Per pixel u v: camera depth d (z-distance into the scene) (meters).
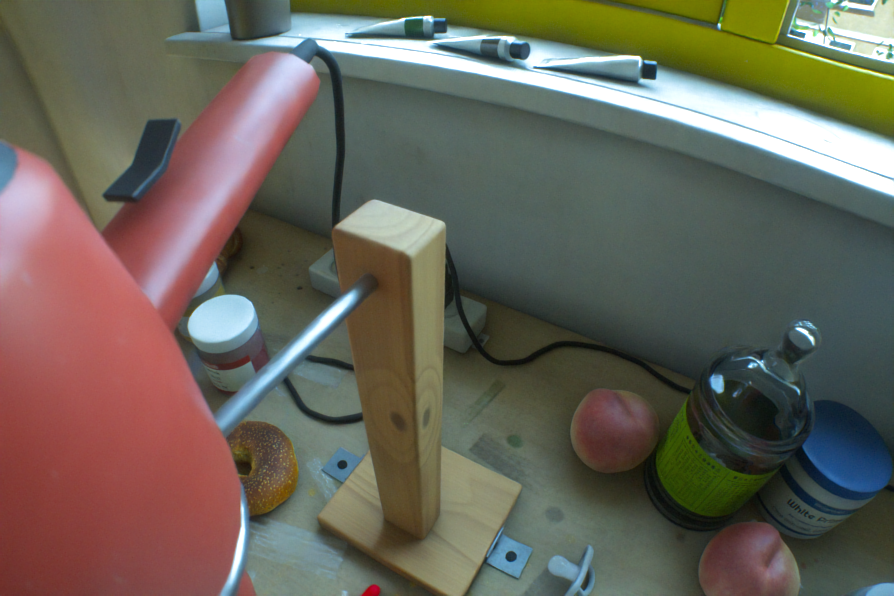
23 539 0.051
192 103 0.717
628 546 0.389
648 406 0.420
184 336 0.542
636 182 0.451
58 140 1.112
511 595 0.360
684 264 0.475
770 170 0.338
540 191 0.512
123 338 0.073
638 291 0.523
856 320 0.402
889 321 0.383
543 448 0.465
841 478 0.329
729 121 0.372
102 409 0.064
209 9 0.606
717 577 0.317
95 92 0.861
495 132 0.496
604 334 0.584
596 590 0.361
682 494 0.380
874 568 0.355
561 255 0.548
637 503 0.420
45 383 0.054
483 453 0.460
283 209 0.758
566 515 0.413
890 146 0.379
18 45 0.927
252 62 0.182
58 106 0.995
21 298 0.052
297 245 0.701
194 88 0.692
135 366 0.074
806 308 0.426
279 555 0.376
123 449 0.067
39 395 0.053
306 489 0.424
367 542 0.373
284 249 0.693
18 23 0.867
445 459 0.434
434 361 0.246
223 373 0.465
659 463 0.410
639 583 0.364
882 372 0.413
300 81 0.182
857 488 0.321
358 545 0.373
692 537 0.392
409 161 0.576
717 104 0.403
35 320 0.054
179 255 0.121
